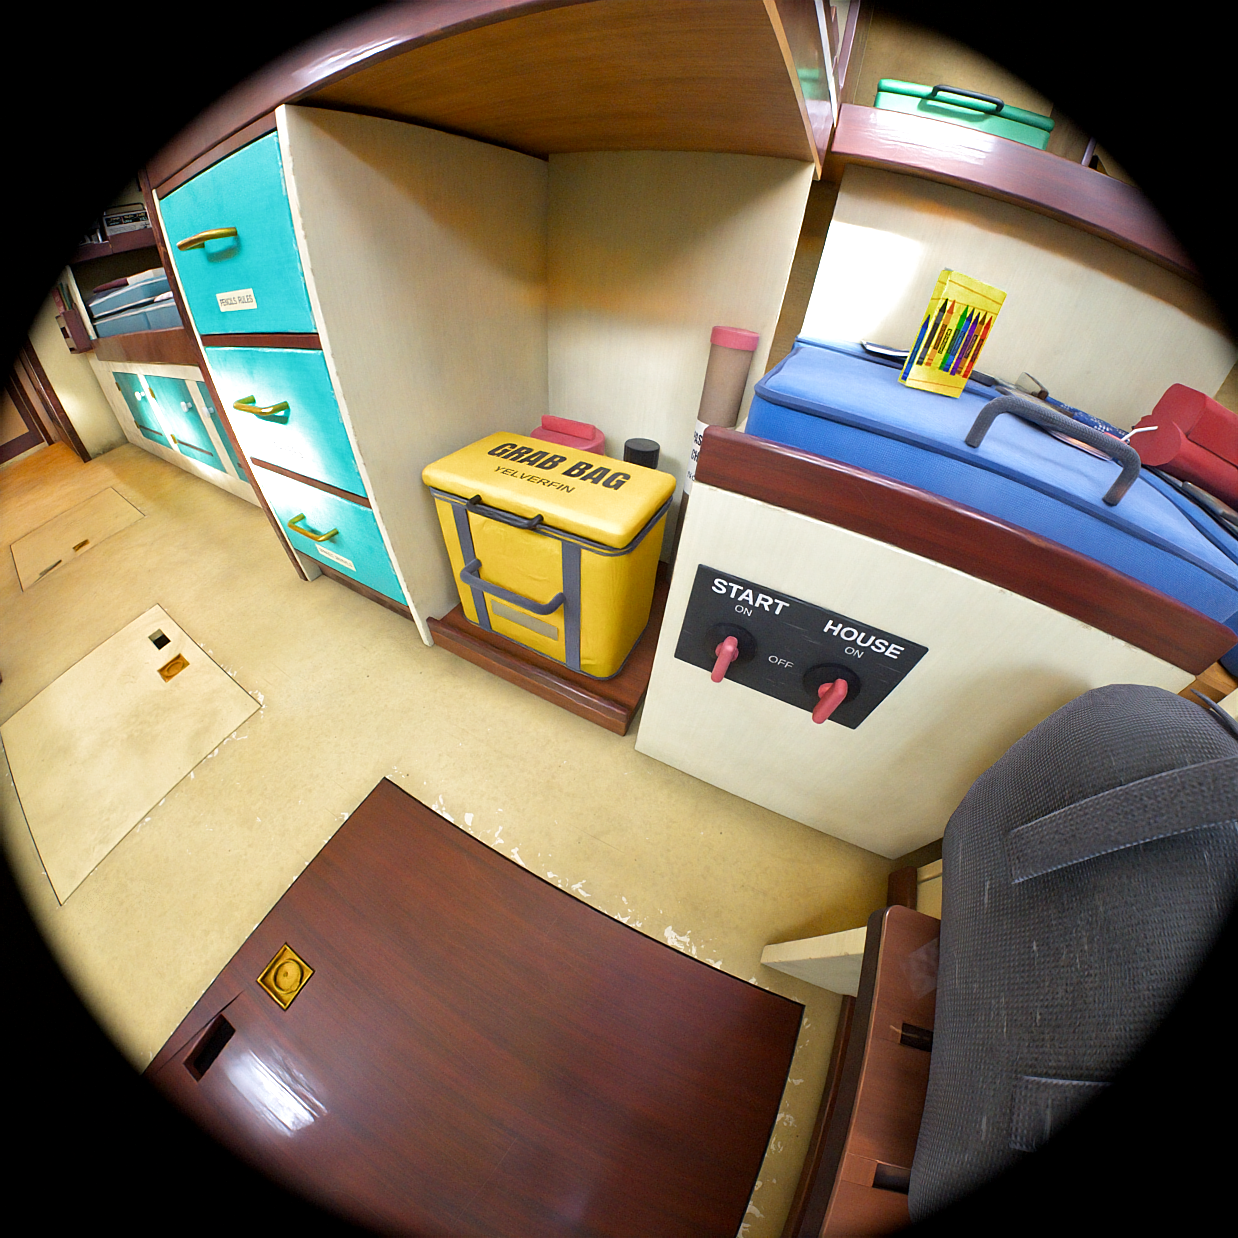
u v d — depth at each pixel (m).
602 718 0.579
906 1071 0.157
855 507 0.241
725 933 0.418
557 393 0.700
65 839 0.347
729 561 0.309
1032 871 0.138
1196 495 0.257
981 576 0.229
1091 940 0.105
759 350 0.524
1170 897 0.087
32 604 0.620
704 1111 0.293
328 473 0.480
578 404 0.698
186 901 0.352
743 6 0.123
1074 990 0.099
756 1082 0.312
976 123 0.327
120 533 0.837
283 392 0.415
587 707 0.579
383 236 0.329
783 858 0.483
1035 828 0.147
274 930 0.358
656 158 0.411
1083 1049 0.082
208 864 0.388
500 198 0.423
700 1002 0.367
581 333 0.611
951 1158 0.092
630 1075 0.315
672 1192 0.241
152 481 1.051
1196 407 0.259
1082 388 0.499
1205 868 0.083
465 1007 0.343
